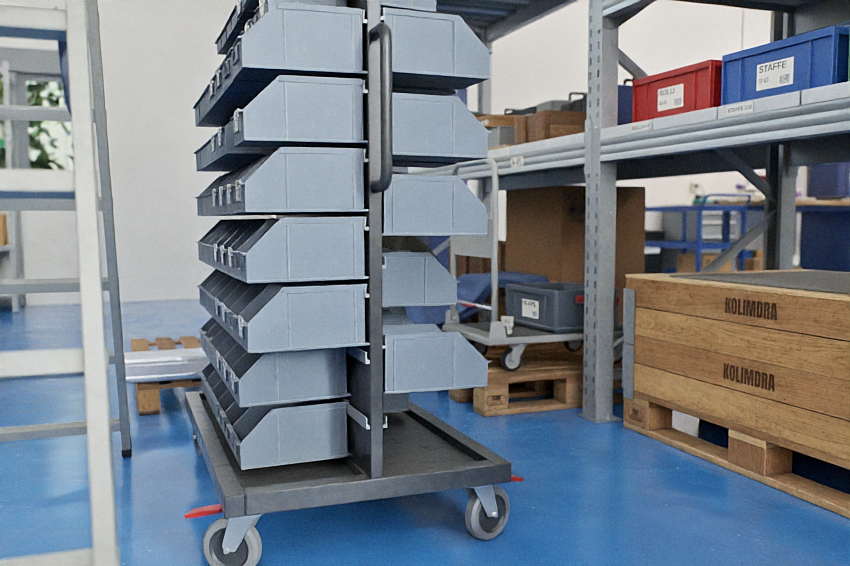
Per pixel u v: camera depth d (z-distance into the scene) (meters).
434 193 1.687
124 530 1.916
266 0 1.653
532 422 2.932
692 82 2.552
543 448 2.597
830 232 7.482
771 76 2.243
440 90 1.853
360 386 1.721
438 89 1.851
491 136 3.751
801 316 2.097
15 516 2.009
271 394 1.732
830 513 2.015
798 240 10.075
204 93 2.153
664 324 2.629
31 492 2.187
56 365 0.985
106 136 2.079
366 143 1.621
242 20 2.049
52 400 3.313
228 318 1.842
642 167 4.034
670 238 9.129
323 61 1.570
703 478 2.291
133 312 6.520
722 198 9.619
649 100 2.760
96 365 0.981
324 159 1.585
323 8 1.561
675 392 2.587
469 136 1.706
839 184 9.585
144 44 7.258
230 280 2.252
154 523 1.960
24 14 1.099
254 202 1.544
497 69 8.478
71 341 4.947
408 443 2.008
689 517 1.991
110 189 2.139
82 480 2.287
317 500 1.628
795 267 7.443
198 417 2.194
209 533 1.659
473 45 1.686
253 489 1.603
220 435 2.088
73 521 1.974
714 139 2.311
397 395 2.240
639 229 4.025
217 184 2.220
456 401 3.262
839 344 1.988
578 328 3.177
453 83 1.759
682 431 2.802
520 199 4.254
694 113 2.378
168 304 7.143
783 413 2.164
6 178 1.029
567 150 3.064
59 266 7.150
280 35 1.538
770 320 2.198
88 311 0.996
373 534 1.888
